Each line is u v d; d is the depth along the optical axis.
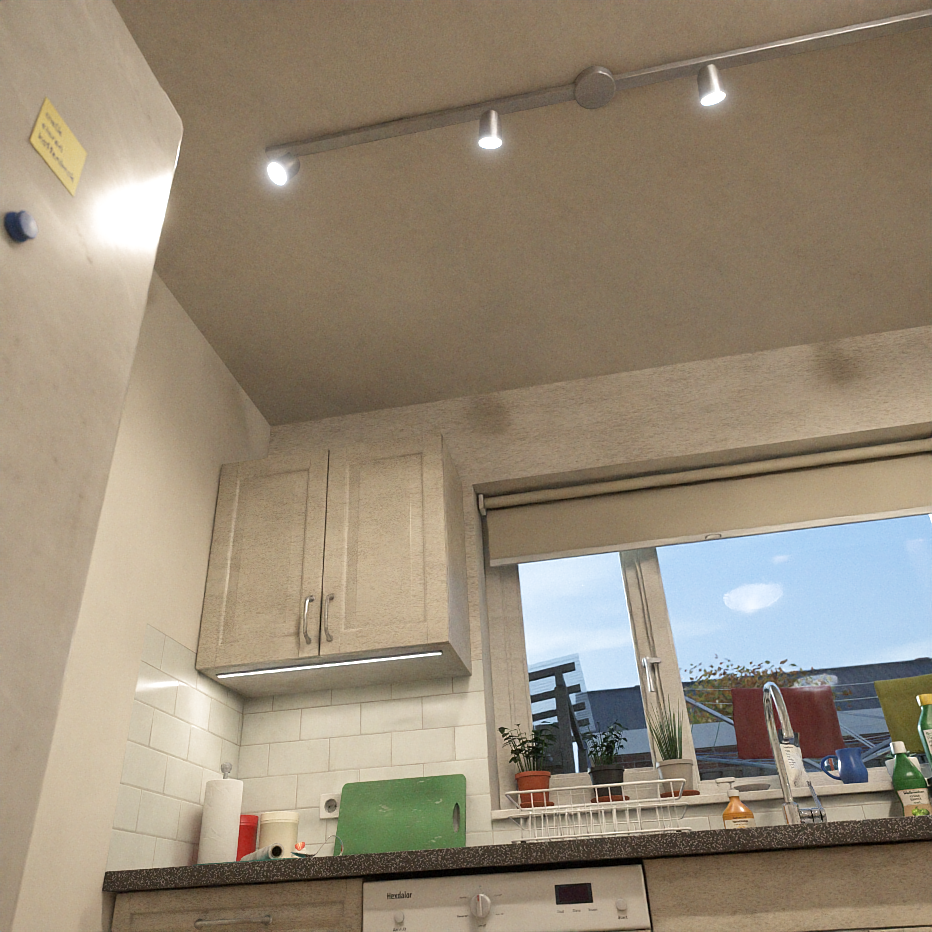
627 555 2.791
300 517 2.485
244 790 2.435
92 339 0.895
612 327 2.716
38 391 0.791
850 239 2.412
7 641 0.702
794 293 2.610
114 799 1.853
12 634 0.710
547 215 2.278
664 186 2.207
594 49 1.854
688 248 2.414
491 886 1.637
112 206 0.976
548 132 2.041
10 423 0.745
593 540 2.745
